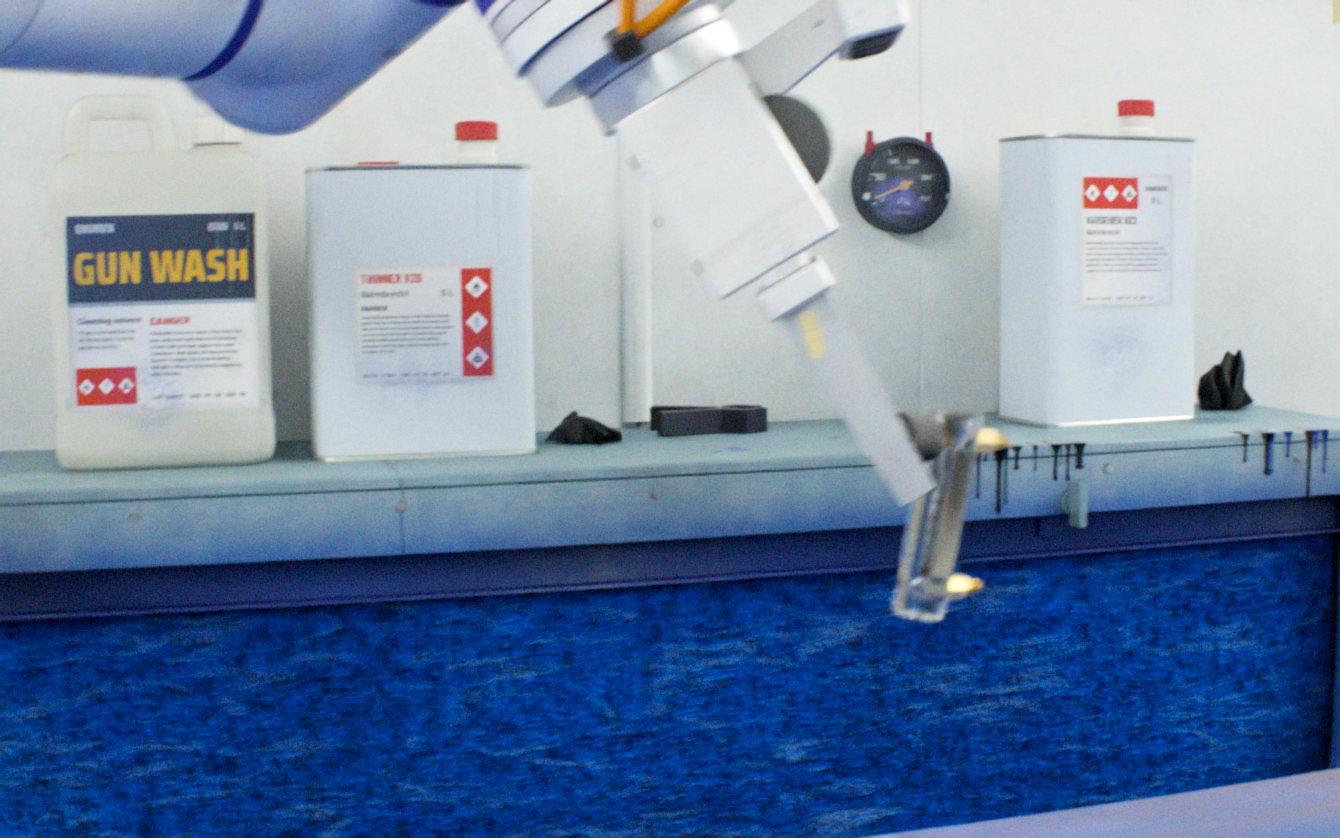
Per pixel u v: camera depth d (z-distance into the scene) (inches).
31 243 64.88
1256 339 80.33
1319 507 70.64
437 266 61.85
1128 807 41.12
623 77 26.37
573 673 62.29
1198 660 69.62
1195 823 39.72
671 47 26.21
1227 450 66.74
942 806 66.86
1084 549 66.94
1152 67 77.63
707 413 69.11
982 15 75.07
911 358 75.41
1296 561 70.67
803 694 64.82
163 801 58.52
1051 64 76.19
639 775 63.28
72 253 57.77
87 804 57.78
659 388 72.37
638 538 60.33
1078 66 76.57
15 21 23.44
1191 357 71.57
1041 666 67.56
